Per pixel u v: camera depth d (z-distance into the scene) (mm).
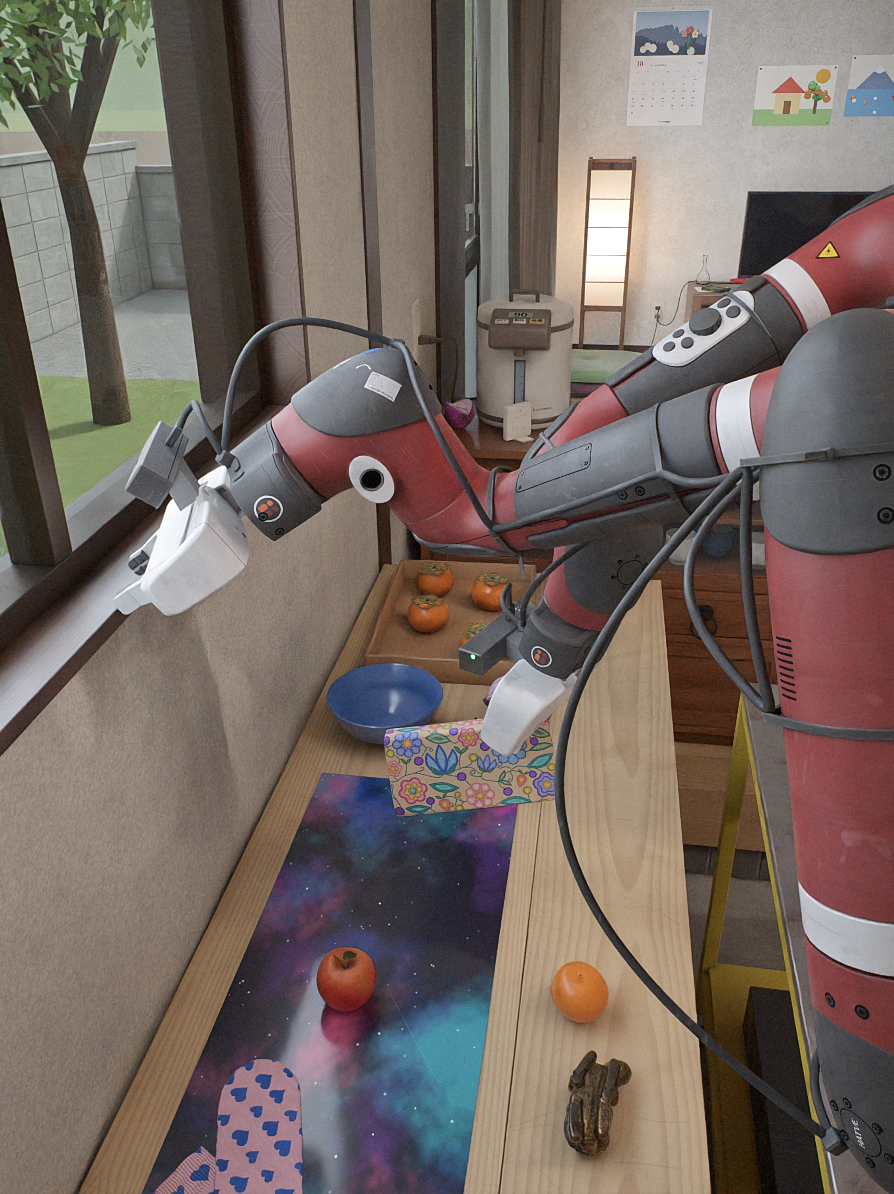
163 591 777
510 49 2586
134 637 914
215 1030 1002
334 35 1429
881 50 4793
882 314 498
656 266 5406
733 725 2276
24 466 830
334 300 1516
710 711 2278
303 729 1493
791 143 5034
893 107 4891
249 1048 983
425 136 2158
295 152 1287
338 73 1461
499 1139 897
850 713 503
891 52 4790
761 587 2109
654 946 1094
